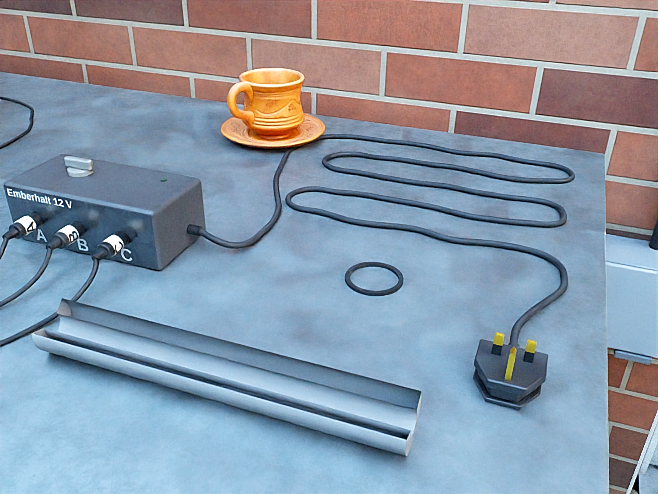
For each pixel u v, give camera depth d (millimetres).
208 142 867
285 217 678
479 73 904
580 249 628
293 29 971
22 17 1140
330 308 534
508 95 904
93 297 543
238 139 839
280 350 486
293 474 384
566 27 837
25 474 381
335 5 931
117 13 1067
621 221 932
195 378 456
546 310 537
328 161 815
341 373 422
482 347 458
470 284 570
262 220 671
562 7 827
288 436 411
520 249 619
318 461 393
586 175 789
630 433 1101
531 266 598
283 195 725
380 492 374
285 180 761
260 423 420
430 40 906
